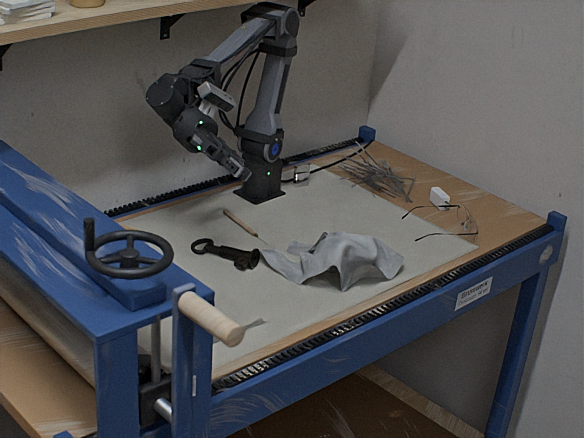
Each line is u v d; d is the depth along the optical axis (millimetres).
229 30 2043
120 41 1851
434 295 1762
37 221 1388
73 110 1838
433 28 2251
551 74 2029
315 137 2386
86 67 1818
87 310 1225
